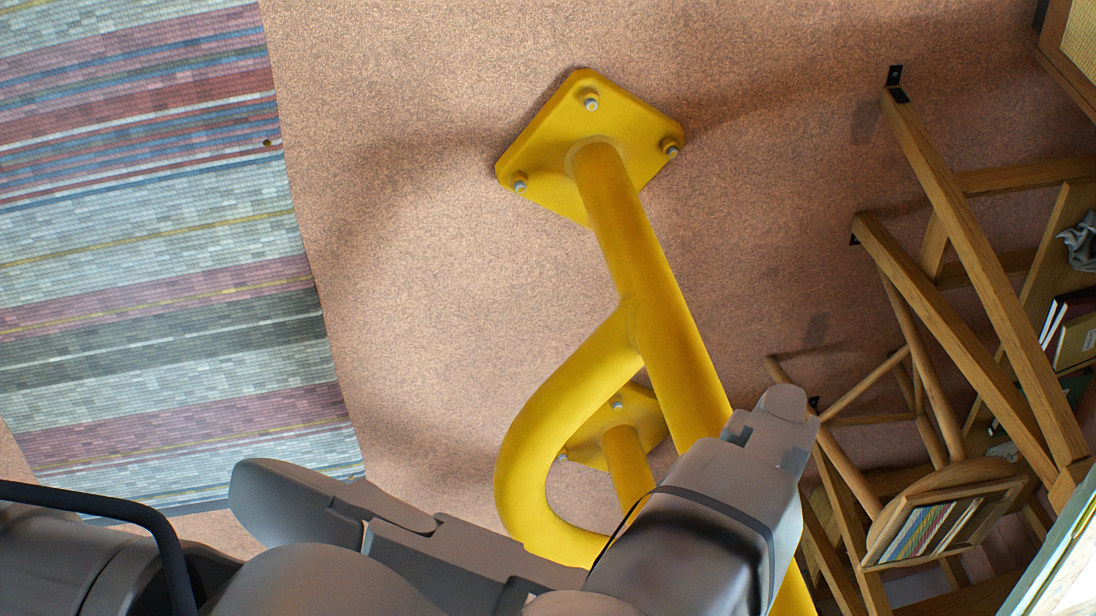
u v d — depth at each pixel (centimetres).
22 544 18.8
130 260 155.0
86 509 19.3
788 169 173.3
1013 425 140.4
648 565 22.8
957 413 243.6
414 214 162.6
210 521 207.8
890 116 163.6
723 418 119.4
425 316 179.2
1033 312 176.5
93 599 17.6
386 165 154.6
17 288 152.9
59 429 177.8
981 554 280.3
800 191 177.6
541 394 143.5
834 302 201.5
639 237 140.6
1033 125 178.2
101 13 124.6
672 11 146.0
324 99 143.8
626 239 140.6
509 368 193.8
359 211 159.7
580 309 186.6
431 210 162.8
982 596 217.5
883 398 230.4
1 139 133.4
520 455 147.1
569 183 160.9
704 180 171.0
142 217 149.9
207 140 143.3
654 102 157.2
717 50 152.6
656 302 132.2
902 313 187.3
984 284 143.4
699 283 188.7
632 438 205.2
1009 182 154.9
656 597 22.0
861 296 202.1
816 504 250.3
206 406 182.4
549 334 189.5
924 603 217.3
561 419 142.2
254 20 131.7
